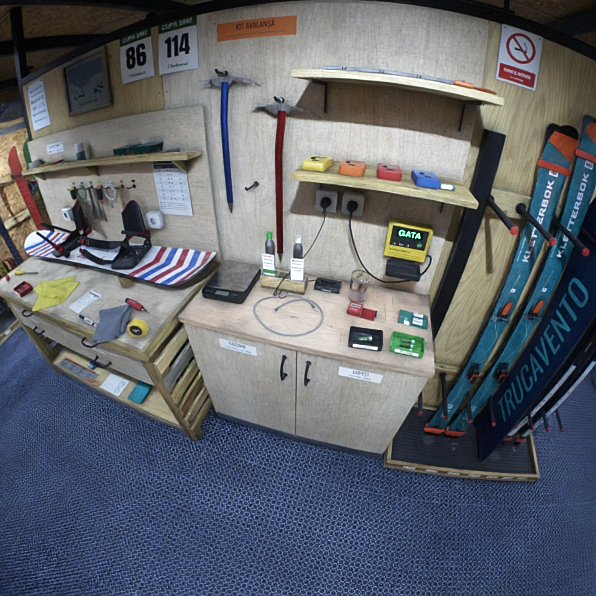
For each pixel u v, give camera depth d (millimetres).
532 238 861
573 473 1242
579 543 876
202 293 1154
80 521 1051
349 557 1079
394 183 787
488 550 1013
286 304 1156
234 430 1625
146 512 1181
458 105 752
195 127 1024
